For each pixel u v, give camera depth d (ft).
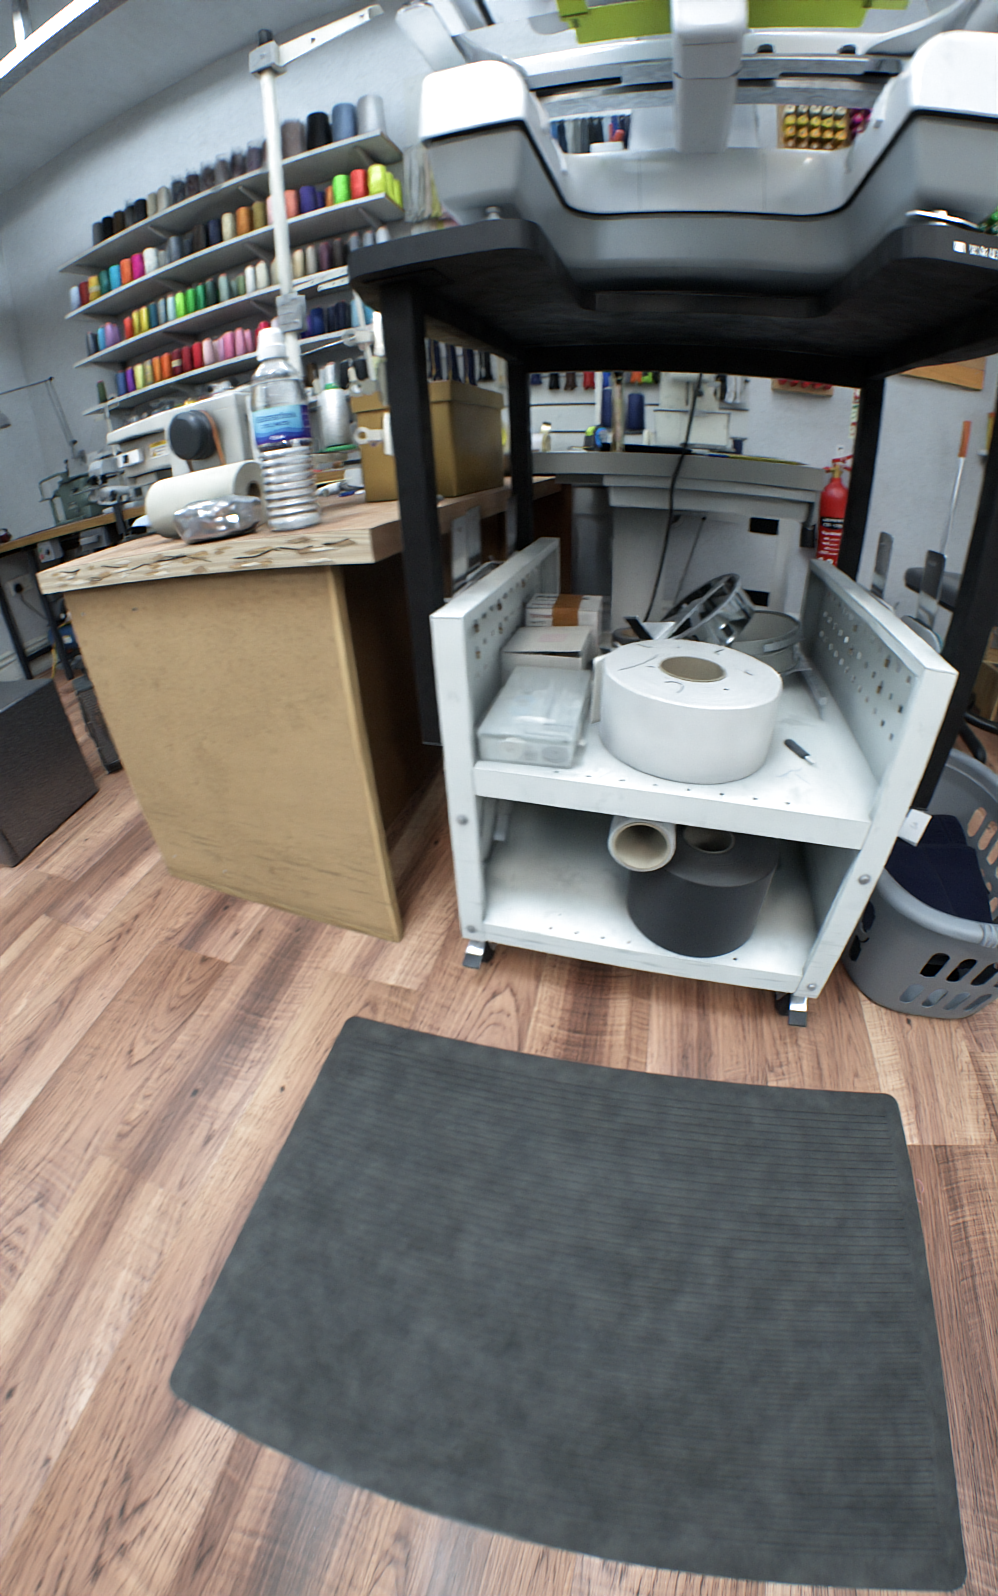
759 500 2.939
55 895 3.759
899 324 1.429
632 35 0.908
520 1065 2.608
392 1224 1.980
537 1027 2.800
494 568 2.833
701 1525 0.983
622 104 1.255
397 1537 1.025
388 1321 1.650
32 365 6.940
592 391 5.787
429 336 2.267
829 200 1.208
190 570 2.254
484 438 3.107
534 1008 2.901
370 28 3.579
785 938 2.513
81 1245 1.779
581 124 3.844
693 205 1.411
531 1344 1.564
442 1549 0.997
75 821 4.618
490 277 1.443
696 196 1.387
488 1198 2.063
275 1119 2.392
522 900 2.880
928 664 1.483
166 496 2.416
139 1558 0.875
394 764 3.719
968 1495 0.848
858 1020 2.587
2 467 7.251
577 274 1.786
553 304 1.778
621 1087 2.462
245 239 4.871
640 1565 0.917
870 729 2.164
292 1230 1.941
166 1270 1.752
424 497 1.794
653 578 3.921
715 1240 1.815
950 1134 1.960
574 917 2.757
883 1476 0.972
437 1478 1.182
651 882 2.440
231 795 3.125
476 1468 1.207
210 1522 1.007
